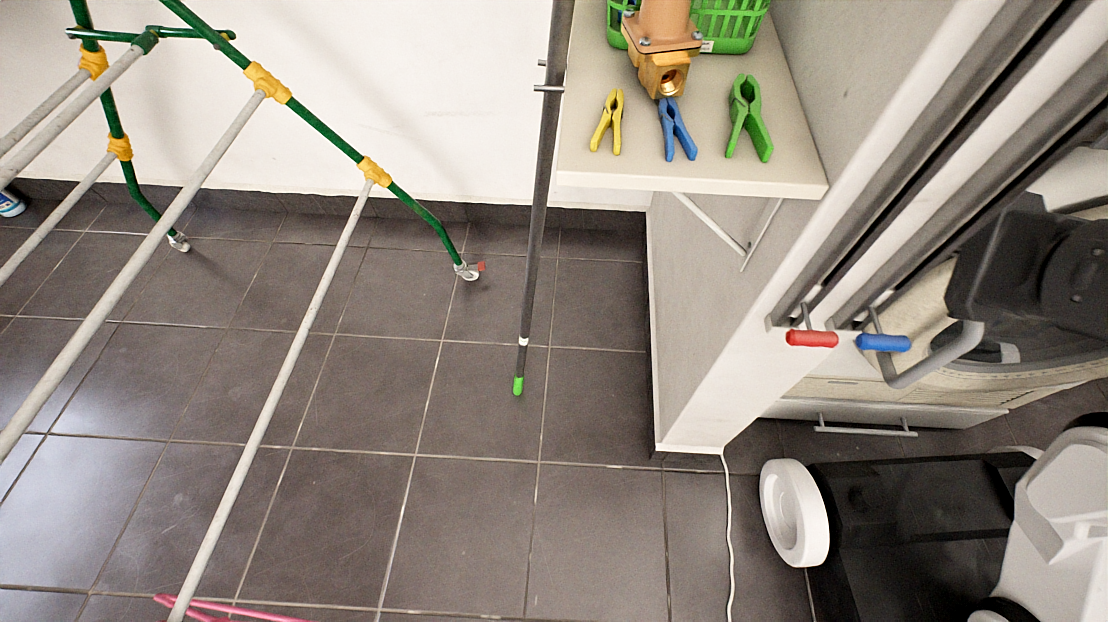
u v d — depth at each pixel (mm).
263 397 1148
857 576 825
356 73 1060
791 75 438
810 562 865
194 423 1110
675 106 387
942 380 781
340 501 1025
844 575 833
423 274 1358
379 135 1207
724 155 372
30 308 1267
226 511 642
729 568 973
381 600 930
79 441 1081
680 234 912
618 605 934
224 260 1369
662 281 1090
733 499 1046
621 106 386
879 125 303
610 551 985
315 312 817
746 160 369
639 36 369
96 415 1114
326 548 976
